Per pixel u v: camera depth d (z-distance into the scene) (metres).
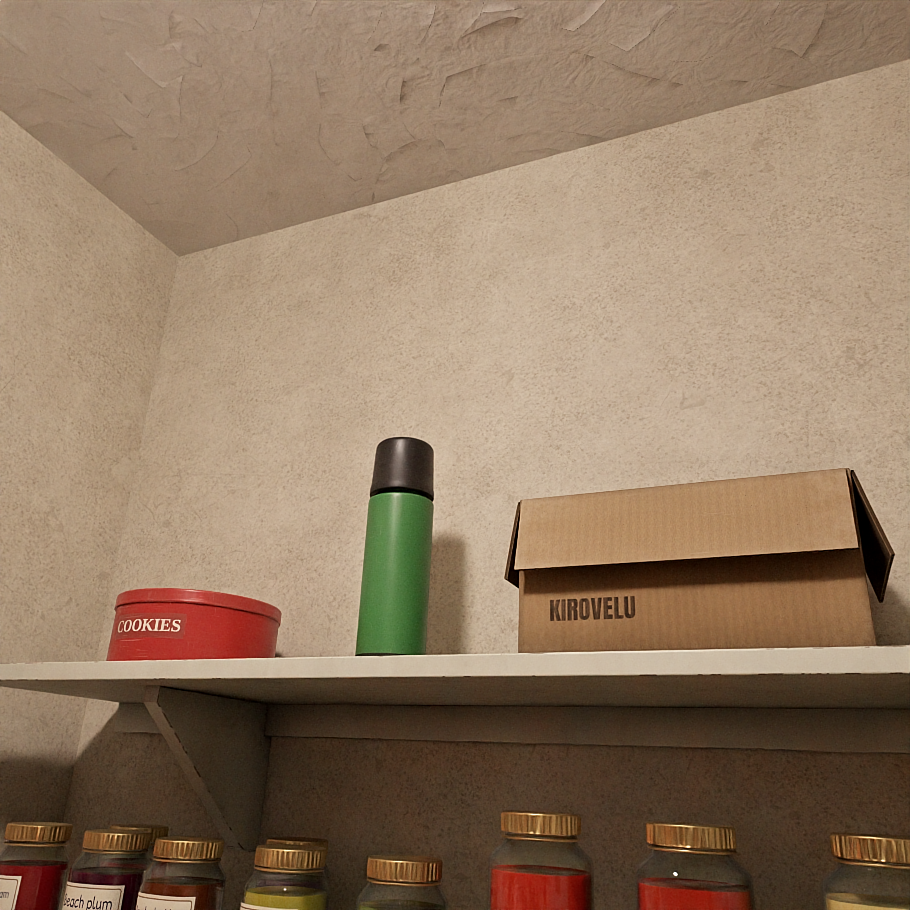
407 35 1.050
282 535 1.184
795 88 1.100
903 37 1.019
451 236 1.262
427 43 1.060
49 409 1.220
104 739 1.182
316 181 1.315
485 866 0.900
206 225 1.434
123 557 1.300
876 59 1.051
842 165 1.033
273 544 1.185
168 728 0.909
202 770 0.942
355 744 1.017
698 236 1.081
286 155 1.263
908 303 0.935
